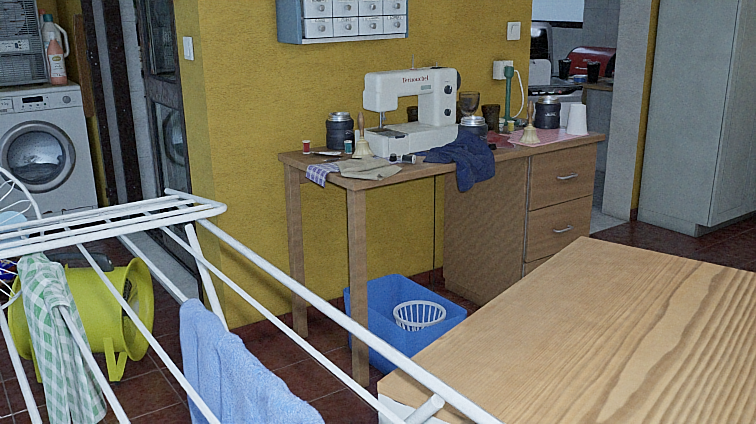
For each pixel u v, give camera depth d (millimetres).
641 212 4009
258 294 2677
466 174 2309
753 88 3561
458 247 3020
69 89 3871
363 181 2122
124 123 3942
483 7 2963
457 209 2975
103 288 2337
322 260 2813
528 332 1113
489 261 2864
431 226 3116
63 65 3930
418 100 2608
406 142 2441
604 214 4156
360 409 2248
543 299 1231
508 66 2940
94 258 2383
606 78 4483
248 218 2567
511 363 1022
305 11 2292
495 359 1034
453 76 2533
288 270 2729
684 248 3587
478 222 2875
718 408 899
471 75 3023
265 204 2593
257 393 727
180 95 2560
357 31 2424
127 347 2332
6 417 2221
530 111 2577
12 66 3812
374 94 2390
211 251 2617
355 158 2412
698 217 3707
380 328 2385
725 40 3392
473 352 1055
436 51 2876
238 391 779
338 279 2886
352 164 2280
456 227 3005
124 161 3998
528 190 2622
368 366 2357
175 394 2347
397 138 2402
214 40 2317
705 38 3477
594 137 2724
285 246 2692
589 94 5093
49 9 4240
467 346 1073
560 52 5243
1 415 2232
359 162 2321
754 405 903
